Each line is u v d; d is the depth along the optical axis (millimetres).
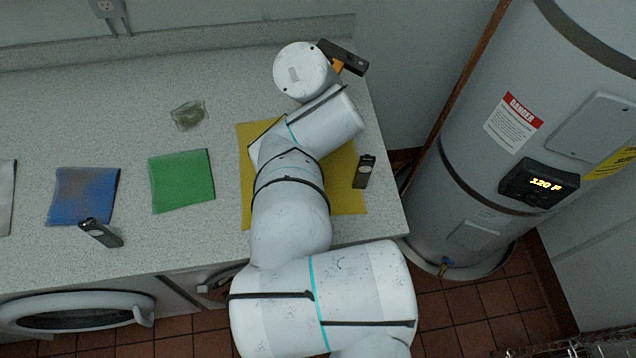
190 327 1643
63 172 921
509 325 1713
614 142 826
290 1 1080
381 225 937
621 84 720
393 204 963
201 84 1102
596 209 1435
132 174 963
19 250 862
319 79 667
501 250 1867
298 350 375
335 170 997
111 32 1033
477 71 1038
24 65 1080
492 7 1226
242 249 892
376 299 365
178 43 1117
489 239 1399
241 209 935
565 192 989
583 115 796
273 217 461
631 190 1277
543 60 803
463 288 1779
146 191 945
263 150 658
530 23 803
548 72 806
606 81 731
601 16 665
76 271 849
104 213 908
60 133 1006
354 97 1108
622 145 854
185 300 1414
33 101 1048
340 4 1119
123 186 947
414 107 1651
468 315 1725
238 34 1128
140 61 1130
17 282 830
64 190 924
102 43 1067
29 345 1573
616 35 665
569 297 1633
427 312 1723
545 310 1751
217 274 1210
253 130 1039
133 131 1020
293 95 679
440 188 1382
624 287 1350
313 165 598
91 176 927
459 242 1505
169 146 1005
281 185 509
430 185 1445
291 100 1092
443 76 1498
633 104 735
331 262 391
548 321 1729
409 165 2034
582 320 1572
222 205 939
